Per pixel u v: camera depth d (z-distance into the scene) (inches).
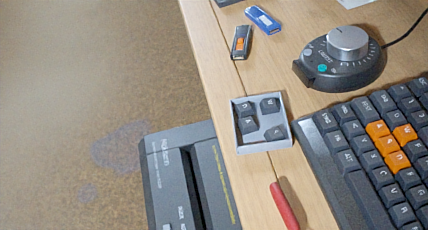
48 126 67.26
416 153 14.72
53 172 61.27
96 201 56.59
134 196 55.76
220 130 19.10
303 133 17.36
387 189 14.30
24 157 64.37
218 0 24.51
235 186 17.22
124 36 77.18
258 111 19.18
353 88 18.54
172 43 72.91
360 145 15.60
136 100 66.33
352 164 15.28
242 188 17.09
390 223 13.63
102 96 68.62
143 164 38.64
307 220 15.65
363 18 21.59
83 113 67.22
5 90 75.60
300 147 17.43
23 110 71.02
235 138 18.08
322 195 16.12
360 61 18.45
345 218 14.78
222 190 34.70
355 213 14.74
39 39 83.15
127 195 56.09
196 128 39.18
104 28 80.21
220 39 22.88
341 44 18.40
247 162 17.78
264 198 16.61
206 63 21.95
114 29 79.26
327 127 16.51
